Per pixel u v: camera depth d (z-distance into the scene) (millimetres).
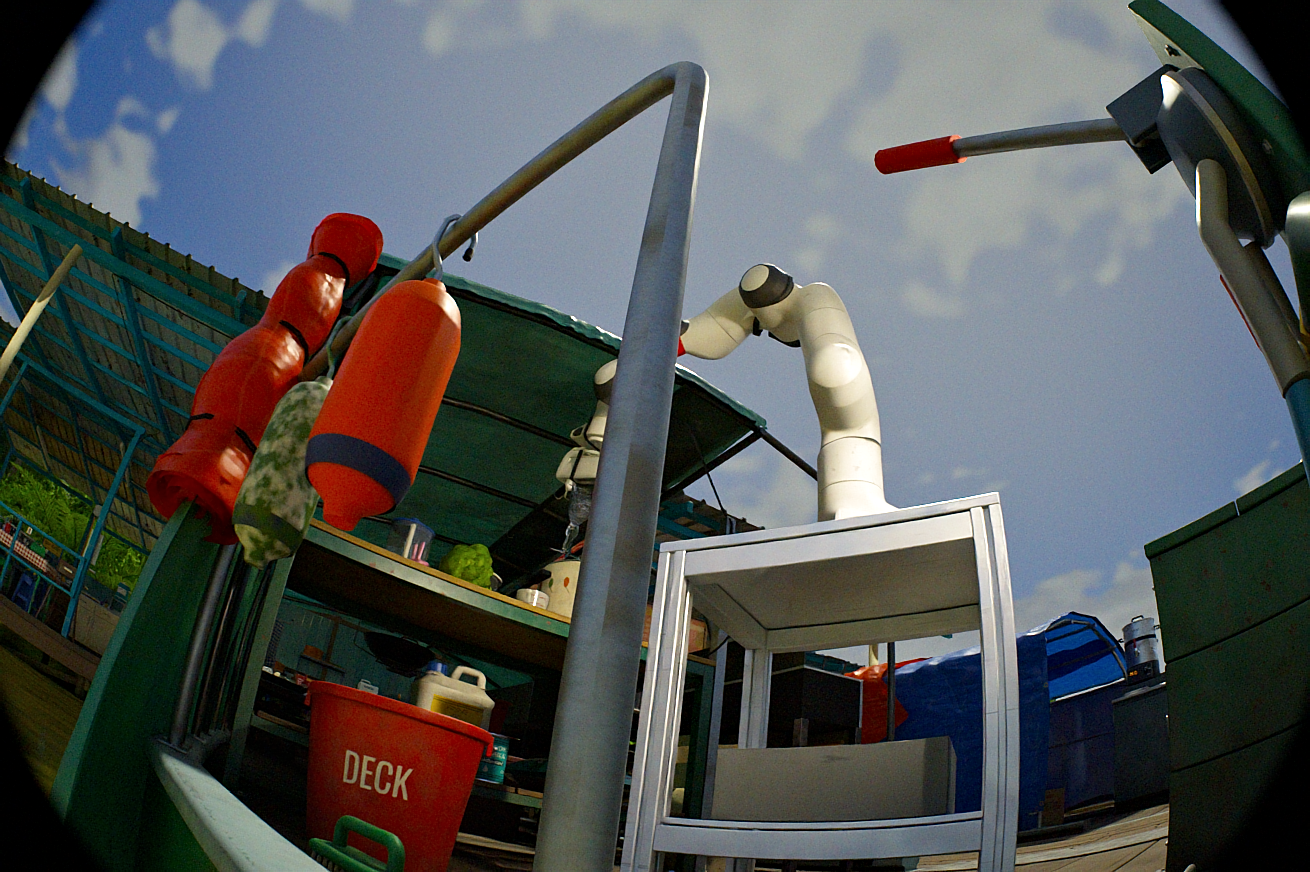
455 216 681
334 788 636
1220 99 236
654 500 253
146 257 2919
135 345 3797
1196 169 270
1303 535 439
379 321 543
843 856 567
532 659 1634
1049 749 3448
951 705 2608
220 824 318
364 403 491
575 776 188
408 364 528
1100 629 2977
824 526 814
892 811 622
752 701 1084
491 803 1800
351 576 1286
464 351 1640
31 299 3593
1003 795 527
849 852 567
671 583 874
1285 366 192
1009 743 552
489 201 638
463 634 1524
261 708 3220
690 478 2052
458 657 3977
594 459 1513
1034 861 1018
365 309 795
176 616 912
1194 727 485
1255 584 486
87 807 471
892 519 773
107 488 7718
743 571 841
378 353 520
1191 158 278
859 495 975
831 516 964
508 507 2416
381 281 1411
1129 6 307
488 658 1606
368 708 685
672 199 351
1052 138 448
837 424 1113
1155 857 589
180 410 5118
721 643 1503
